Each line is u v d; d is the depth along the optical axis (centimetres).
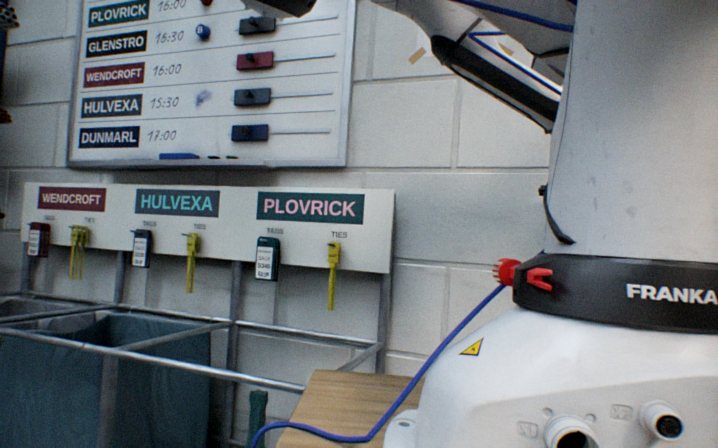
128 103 136.0
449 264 102.4
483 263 99.4
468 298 100.3
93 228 134.0
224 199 118.2
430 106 105.1
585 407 21.9
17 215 153.4
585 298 23.7
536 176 96.4
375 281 108.0
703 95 21.8
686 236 22.3
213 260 124.5
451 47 47.7
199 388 111.5
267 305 117.9
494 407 22.8
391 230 102.1
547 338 24.0
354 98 111.9
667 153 22.6
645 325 22.1
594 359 22.4
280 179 118.2
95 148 140.0
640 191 23.1
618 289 22.9
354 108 111.8
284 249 111.3
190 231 121.6
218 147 123.8
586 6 24.1
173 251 123.3
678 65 21.7
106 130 138.7
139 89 134.7
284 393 115.1
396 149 107.5
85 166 140.9
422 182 105.0
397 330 105.6
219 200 118.7
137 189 128.7
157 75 132.5
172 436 104.4
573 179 26.0
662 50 21.8
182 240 122.4
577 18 24.8
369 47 111.4
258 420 91.1
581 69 25.1
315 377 44.0
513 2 31.0
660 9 21.2
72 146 143.6
